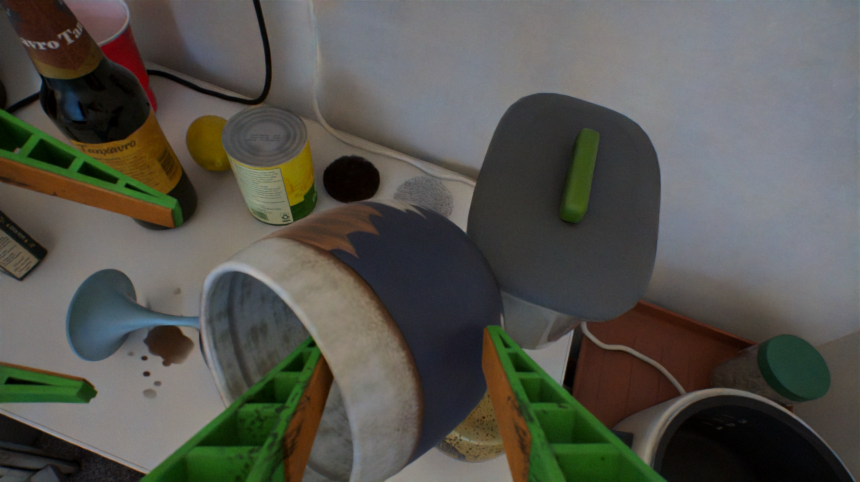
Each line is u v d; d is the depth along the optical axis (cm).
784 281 56.4
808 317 60.3
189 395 40.6
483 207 24.2
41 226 46.5
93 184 16.2
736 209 49.9
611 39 39.7
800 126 40.3
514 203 24.4
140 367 41.2
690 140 45.0
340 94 55.7
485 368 14.4
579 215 23.4
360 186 52.3
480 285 15.7
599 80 43.1
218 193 51.1
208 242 48.0
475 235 23.6
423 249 14.9
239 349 18.1
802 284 55.8
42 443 110.0
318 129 57.5
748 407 44.2
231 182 52.0
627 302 22.8
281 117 44.7
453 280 14.9
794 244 51.2
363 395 12.2
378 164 56.1
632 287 23.0
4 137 16.6
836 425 57.3
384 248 14.3
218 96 57.5
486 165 26.0
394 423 12.9
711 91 40.4
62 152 16.4
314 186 49.6
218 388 17.2
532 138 27.0
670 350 62.7
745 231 52.0
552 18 39.9
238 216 50.0
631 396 58.7
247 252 14.1
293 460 9.4
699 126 43.5
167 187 43.3
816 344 64.3
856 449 53.7
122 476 108.9
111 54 45.7
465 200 55.1
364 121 58.2
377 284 13.3
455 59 46.4
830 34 34.1
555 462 8.3
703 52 38.0
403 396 12.9
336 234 14.4
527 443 9.2
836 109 38.2
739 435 49.3
